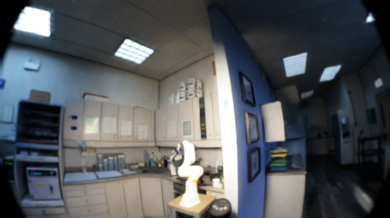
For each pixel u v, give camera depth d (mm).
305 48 1987
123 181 1783
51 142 1124
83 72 1982
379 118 1540
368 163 1883
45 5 673
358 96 2372
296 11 1222
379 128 1549
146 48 2100
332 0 822
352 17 890
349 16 905
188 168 1282
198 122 2031
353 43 1392
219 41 1224
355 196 1136
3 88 728
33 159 840
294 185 1415
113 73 2495
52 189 949
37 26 860
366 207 733
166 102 3157
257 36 1874
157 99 3344
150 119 2722
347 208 1008
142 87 3042
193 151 1423
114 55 2089
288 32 1666
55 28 1075
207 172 2047
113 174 1805
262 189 1574
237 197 936
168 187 1902
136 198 1869
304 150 3509
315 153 5069
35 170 837
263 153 1739
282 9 1254
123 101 2623
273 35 1800
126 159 2462
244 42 1986
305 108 6063
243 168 1085
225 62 1158
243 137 1167
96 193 1410
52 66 1486
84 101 1737
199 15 1499
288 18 1383
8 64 766
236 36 1660
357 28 1021
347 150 2516
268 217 1535
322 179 2430
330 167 2992
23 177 763
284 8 1229
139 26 1576
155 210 1913
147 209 1902
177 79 2994
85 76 2013
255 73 2111
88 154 1786
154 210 1911
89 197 1313
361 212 729
